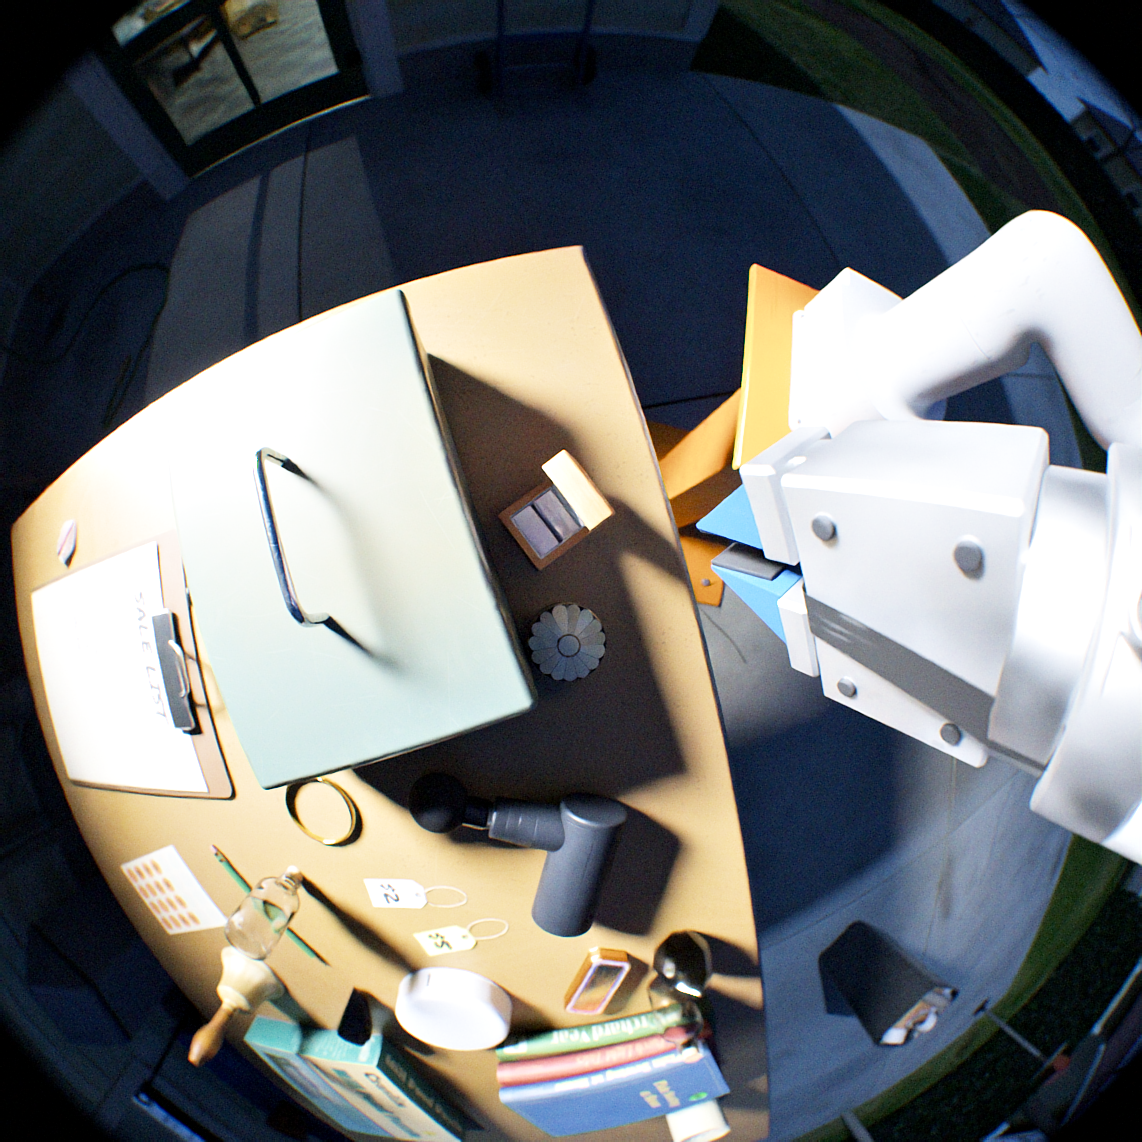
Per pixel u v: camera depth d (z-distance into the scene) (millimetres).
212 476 202
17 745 533
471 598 219
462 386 297
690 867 319
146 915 256
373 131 956
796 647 129
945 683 67
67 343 811
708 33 1093
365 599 213
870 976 904
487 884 302
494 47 849
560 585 306
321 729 211
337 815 289
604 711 310
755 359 341
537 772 305
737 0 1105
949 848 1223
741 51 1097
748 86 1111
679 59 1003
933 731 85
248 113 707
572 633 278
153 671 265
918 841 1196
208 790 272
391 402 213
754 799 1109
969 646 67
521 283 300
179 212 865
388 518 214
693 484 636
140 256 851
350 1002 264
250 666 206
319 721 211
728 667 1093
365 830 292
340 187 956
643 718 313
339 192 956
